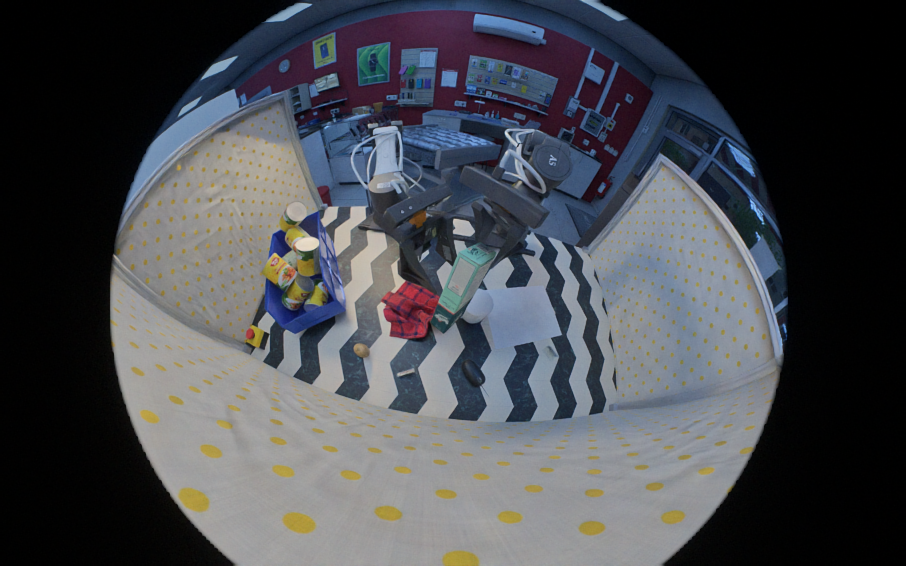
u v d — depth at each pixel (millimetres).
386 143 333
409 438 224
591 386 535
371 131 326
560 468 120
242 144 208
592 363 576
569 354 587
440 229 347
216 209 232
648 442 104
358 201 1916
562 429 316
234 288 393
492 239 754
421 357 542
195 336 170
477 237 325
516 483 104
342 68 978
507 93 1452
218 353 202
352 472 91
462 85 1448
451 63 1117
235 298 403
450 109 1842
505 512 64
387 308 549
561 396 517
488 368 546
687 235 254
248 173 302
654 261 425
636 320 508
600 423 307
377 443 173
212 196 196
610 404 496
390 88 1494
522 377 540
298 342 507
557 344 600
